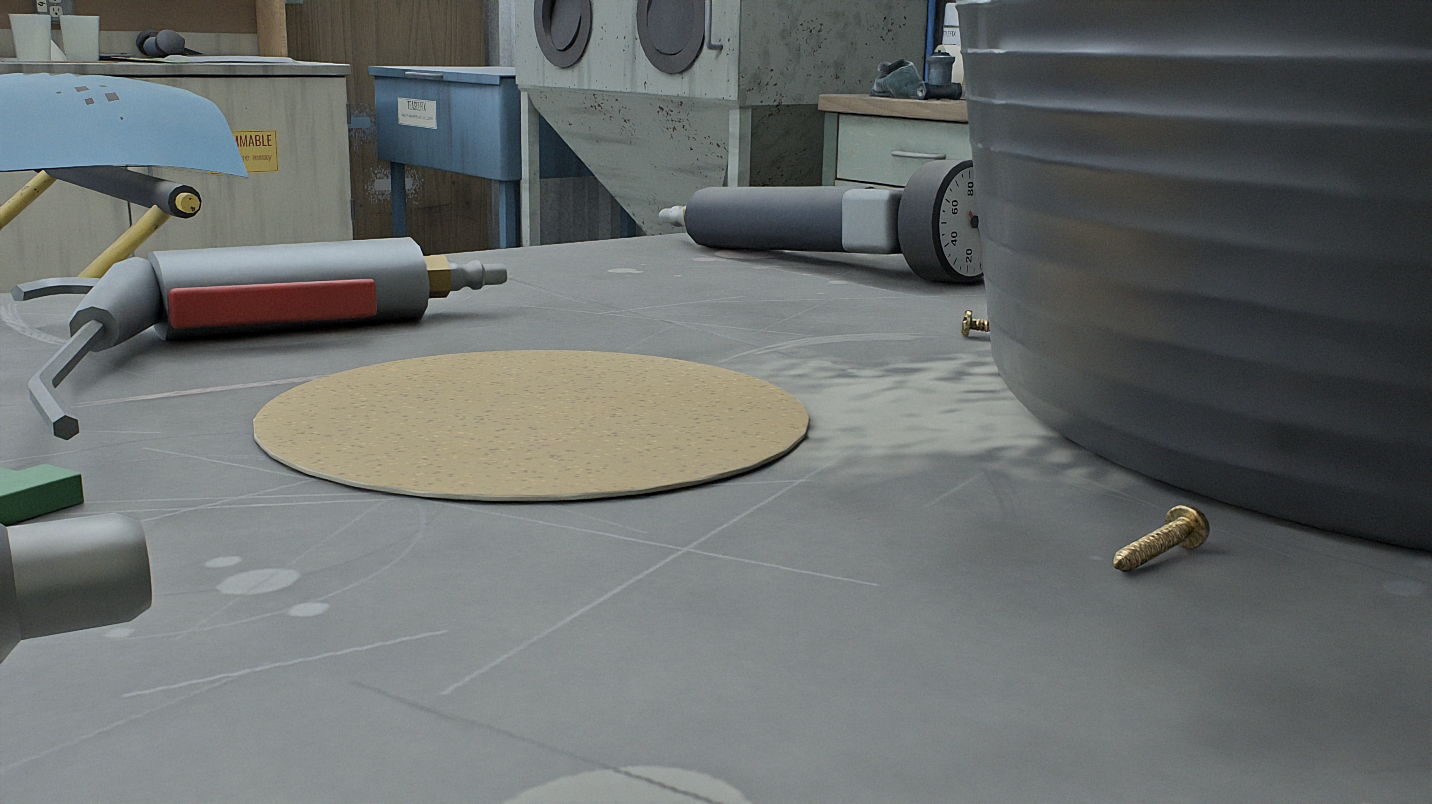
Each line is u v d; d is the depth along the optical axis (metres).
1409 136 0.257
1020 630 0.249
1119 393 0.323
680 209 0.704
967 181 0.585
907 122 2.860
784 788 0.194
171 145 1.869
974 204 0.590
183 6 4.249
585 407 0.382
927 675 0.230
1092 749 0.207
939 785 0.196
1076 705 0.221
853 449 0.356
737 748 0.205
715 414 0.378
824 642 0.242
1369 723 0.217
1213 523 0.307
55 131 1.786
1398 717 0.219
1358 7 0.254
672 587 0.264
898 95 2.904
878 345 0.478
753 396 0.398
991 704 0.221
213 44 4.332
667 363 0.435
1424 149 0.256
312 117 4.013
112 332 0.411
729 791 0.193
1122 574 0.276
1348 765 0.204
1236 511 0.315
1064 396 0.343
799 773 0.199
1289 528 0.305
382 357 0.445
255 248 0.473
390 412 0.373
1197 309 0.297
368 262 0.482
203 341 0.461
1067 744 0.208
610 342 0.473
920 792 0.194
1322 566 0.283
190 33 4.281
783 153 3.244
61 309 0.508
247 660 0.230
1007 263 0.359
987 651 0.240
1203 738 0.211
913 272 0.631
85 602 0.095
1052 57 0.314
